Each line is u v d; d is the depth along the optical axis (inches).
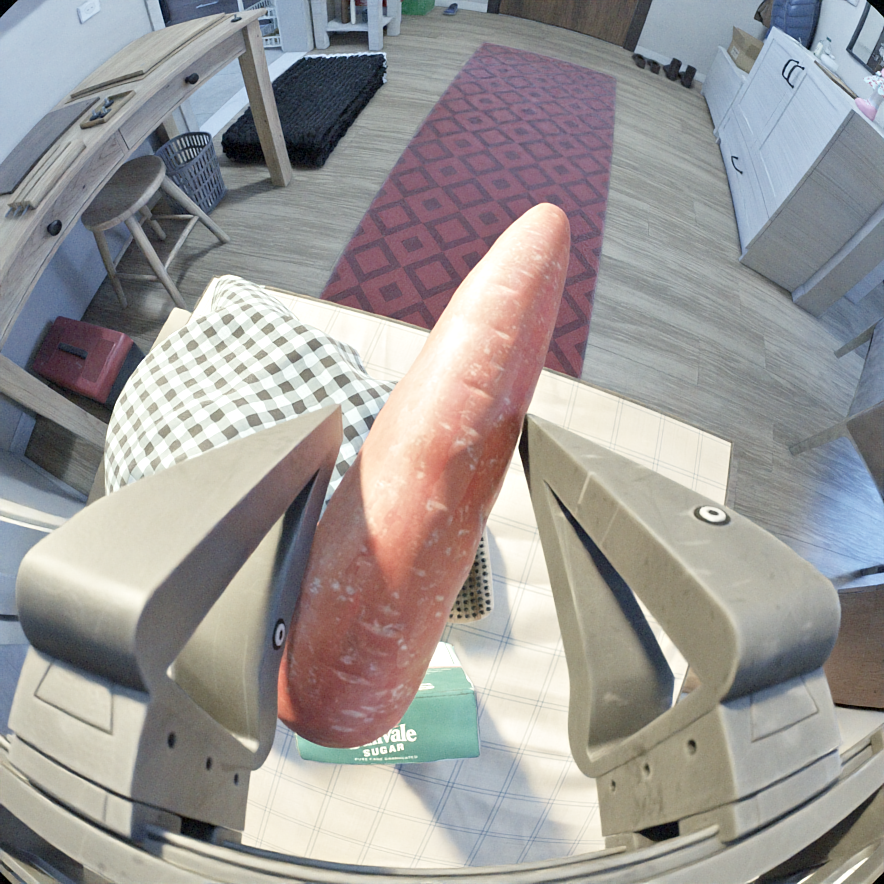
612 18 72.47
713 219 60.66
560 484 3.31
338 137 59.16
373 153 59.53
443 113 63.13
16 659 35.65
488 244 54.80
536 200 57.78
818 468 49.23
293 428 3.27
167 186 39.36
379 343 17.20
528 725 13.61
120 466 11.23
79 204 24.63
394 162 59.00
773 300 56.80
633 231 57.70
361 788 12.62
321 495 3.73
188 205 43.91
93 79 24.96
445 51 71.84
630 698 2.63
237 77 68.20
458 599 14.26
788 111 38.51
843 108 24.33
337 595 3.39
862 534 46.80
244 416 11.43
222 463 2.53
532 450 3.94
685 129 69.16
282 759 12.74
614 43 80.66
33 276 22.89
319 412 3.72
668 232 58.41
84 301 49.38
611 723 2.59
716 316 54.54
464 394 3.84
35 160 21.12
